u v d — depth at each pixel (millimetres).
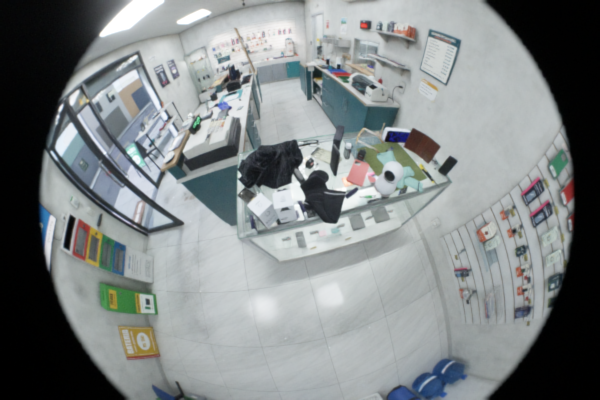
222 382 669
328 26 1678
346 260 1394
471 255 729
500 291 345
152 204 1104
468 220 785
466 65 354
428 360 686
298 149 748
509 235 370
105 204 732
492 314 309
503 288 329
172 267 1329
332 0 1050
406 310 1078
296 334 1058
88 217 444
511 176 346
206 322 1057
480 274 600
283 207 493
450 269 978
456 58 393
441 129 878
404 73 979
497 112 316
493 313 331
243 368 824
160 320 944
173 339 852
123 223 1056
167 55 1466
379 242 1460
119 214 968
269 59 3222
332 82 1785
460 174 813
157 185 1922
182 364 679
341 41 1437
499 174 447
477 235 617
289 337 1042
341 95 1686
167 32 935
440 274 1114
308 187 657
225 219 1442
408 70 911
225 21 1795
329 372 826
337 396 638
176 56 1815
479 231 599
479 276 607
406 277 1251
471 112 531
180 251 1438
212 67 2961
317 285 1291
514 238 327
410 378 610
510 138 286
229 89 1534
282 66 3400
